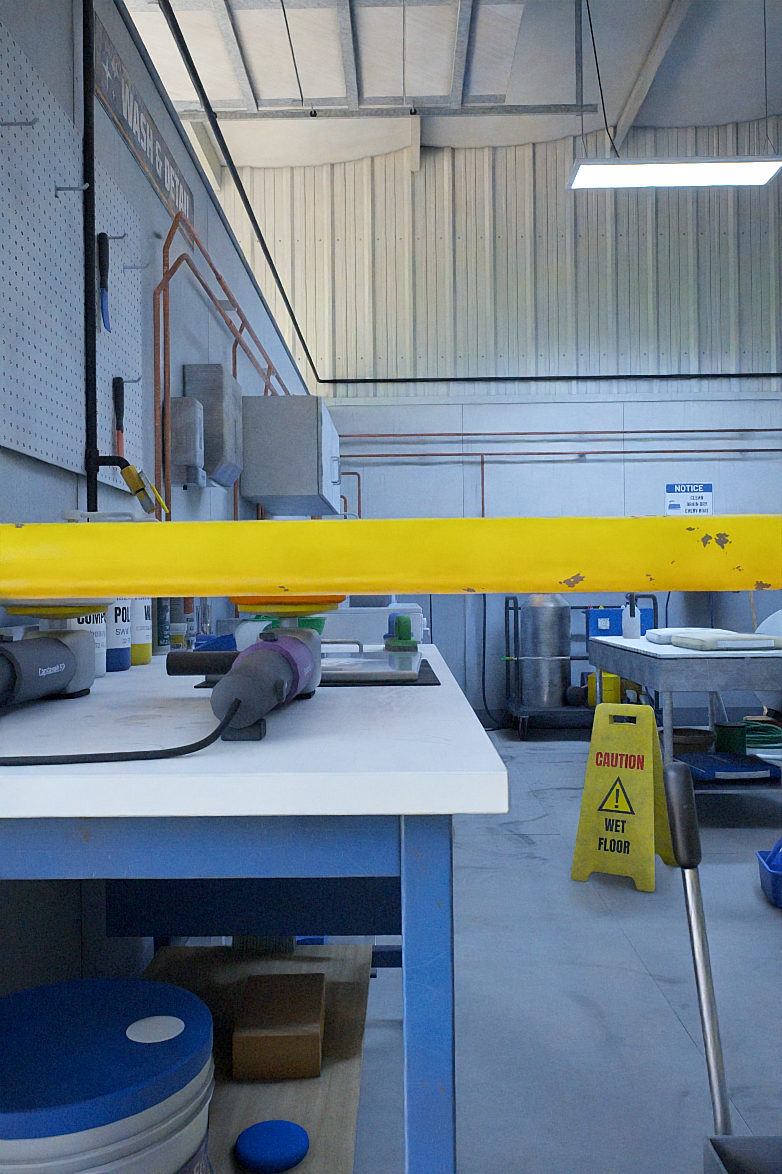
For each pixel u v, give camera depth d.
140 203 2.374
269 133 6.588
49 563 0.502
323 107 6.284
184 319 2.842
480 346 7.093
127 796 0.681
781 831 3.967
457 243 7.101
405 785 0.678
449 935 0.722
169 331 2.505
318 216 7.118
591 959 2.617
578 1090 1.933
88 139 1.885
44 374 1.668
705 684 3.908
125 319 2.182
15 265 1.548
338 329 7.110
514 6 4.449
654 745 3.401
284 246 7.114
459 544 0.499
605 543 0.498
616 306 7.063
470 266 7.098
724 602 7.042
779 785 4.011
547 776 5.196
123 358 2.143
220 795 0.680
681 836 0.972
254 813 0.681
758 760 4.282
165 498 2.496
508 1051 2.100
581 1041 2.142
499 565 0.499
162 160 2.586
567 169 7.078
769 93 6.671
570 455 7.067
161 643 2.000
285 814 0.682
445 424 7.082
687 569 0.499
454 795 0.678
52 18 1.784
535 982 2.468
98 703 1.125
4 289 1.504
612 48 5.958
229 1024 1.810
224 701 0.811
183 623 2.167
